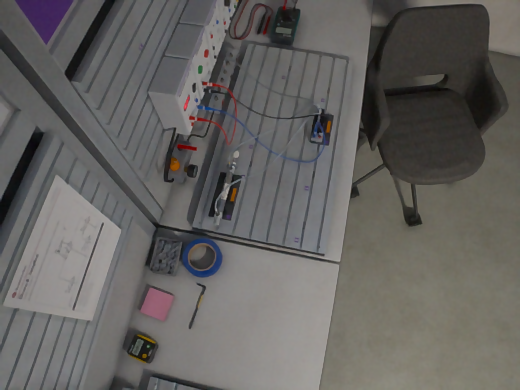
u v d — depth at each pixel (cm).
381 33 244.4
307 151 120.5
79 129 64.6
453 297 181.1
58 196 57.5
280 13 140.3
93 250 72.2
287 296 106.1
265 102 127.5
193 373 98.5
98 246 74.0
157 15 78.5
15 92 46.7
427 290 182.6
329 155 119.9
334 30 142.5
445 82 166.2
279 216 112.6
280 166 118.6
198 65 91.9
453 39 141.4
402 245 191.1
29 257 52.9
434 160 151.0
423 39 139.7
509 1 204.6
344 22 144.2
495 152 211.0
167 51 86.5
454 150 152.7
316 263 109.4
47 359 62.1
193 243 109.2
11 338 51.8
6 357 51.3
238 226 111.5
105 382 92.4
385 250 190.3
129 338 101.8
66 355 68.5
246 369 98.9
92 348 79.1
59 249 60.4
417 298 181.2
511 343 172.4
